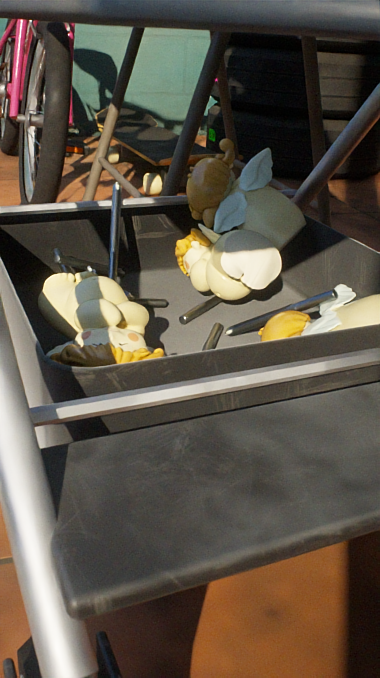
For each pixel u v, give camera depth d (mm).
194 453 314
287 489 293
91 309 496
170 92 2383
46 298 543
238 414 347
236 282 619
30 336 402
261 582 514
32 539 257
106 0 205
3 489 266
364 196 1716
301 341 419
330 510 282
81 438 387
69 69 1131
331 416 350
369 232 1413
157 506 279
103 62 2259
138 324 528
